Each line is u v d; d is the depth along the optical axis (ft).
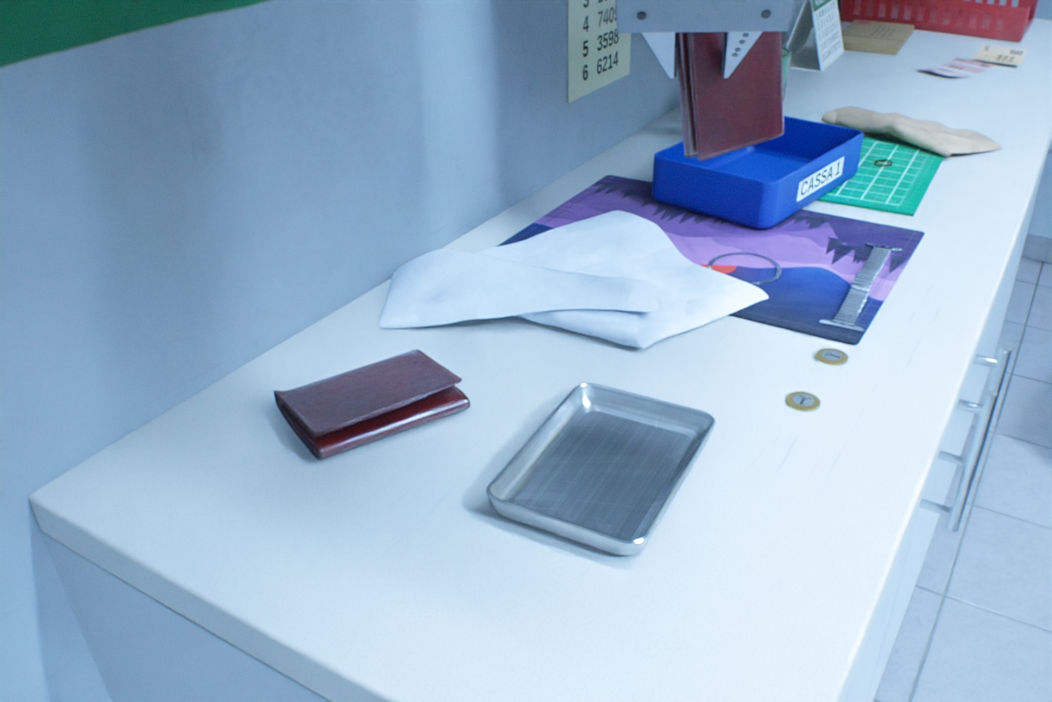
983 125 3.860
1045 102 4.189
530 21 2.946
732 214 2.915
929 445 1.912
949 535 5.926
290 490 1.819
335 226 2.405
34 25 1.576
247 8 1.978
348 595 1.570
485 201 2.994
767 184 2.794
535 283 2.411
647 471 1.831
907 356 2.226
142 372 1.994
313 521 1.738
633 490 1.780
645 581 1.587
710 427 1.881
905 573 3.694
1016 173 3.342
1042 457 6.617
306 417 1.904
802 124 3.358
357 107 2.360
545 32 3.041
